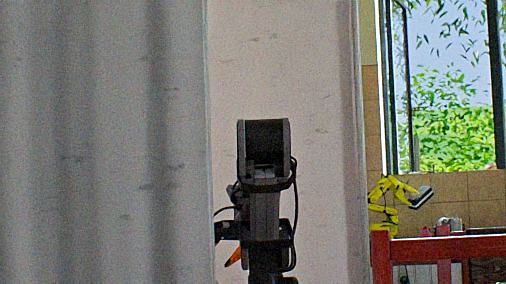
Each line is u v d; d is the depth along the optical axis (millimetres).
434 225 5004
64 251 1411
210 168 1400
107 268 1389
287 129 1702
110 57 1424
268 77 2664
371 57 5160
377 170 5089
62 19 1448
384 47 5256
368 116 5127
